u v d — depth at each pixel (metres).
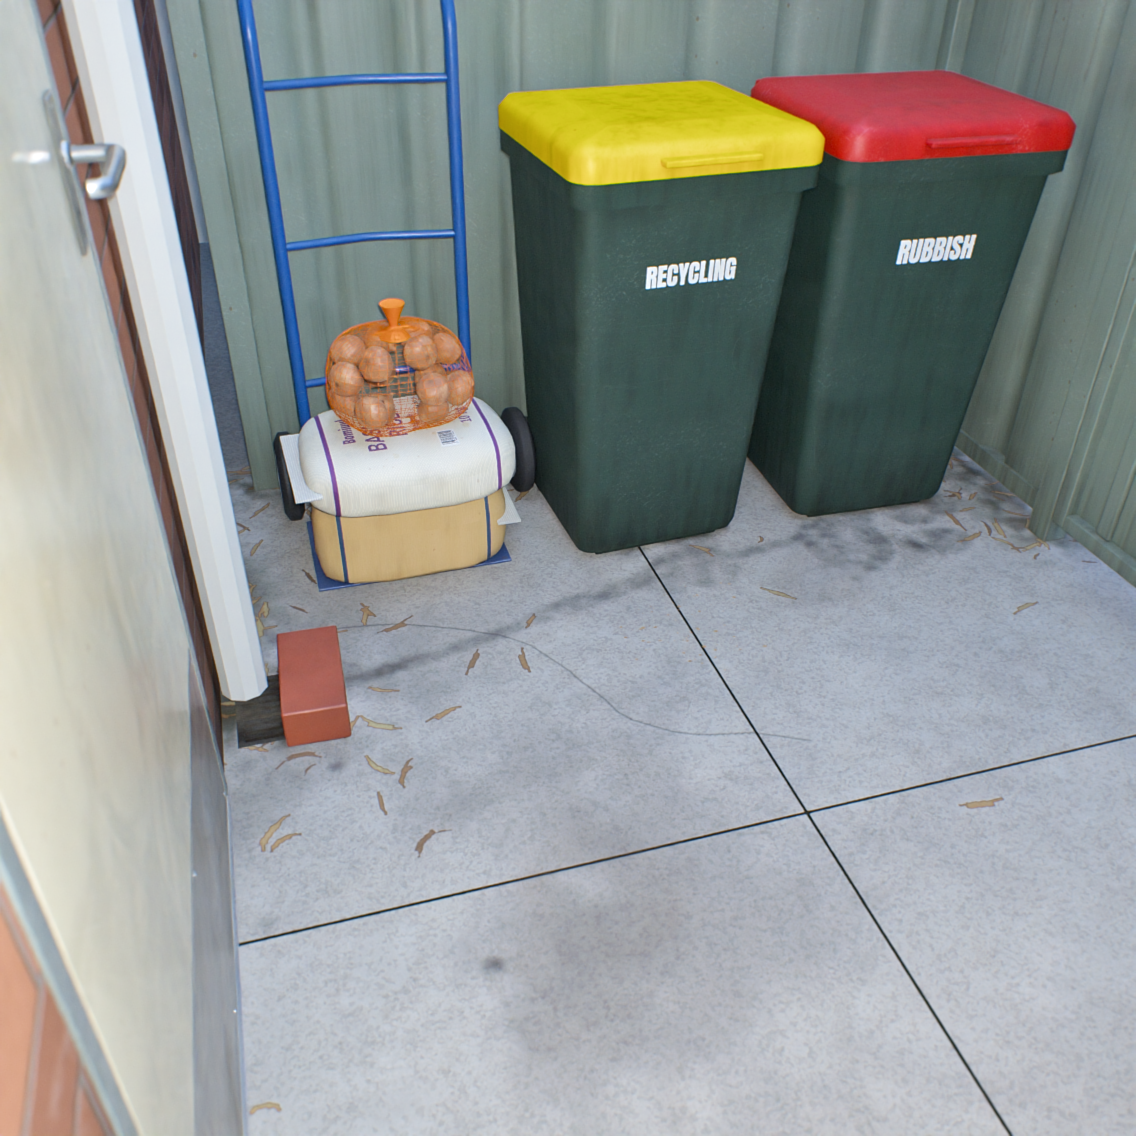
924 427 2.347
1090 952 1.516
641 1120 1.314
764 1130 1.305
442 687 1.968
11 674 0.627
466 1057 1.380
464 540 2.227
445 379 2.005
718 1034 1.409
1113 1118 1.320
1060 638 2.102
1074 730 1.888
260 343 2.375
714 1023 1.422
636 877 1.618
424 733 1.869
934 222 2.032
